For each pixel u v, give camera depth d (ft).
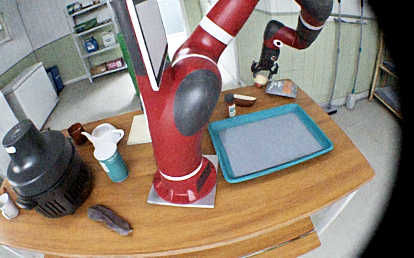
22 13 9.811
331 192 1.566
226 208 1.840
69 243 1.792
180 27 16.314
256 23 4.993
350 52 4.530
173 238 1.710
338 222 2.991
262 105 2.956
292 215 1.559
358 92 5.506
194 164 1.825
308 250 1.861
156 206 2.038
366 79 5.156
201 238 1.652
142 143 2.887
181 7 11.149
